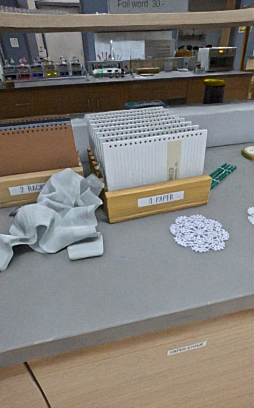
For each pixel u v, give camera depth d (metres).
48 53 6.566
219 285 0.363
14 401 0.405
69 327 0.316
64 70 2.573
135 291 0.358
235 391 0.641
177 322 0.348
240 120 0.796
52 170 0.558
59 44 6.512
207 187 0.514
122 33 4.368
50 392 0.421
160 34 4.505
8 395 0.391
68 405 0.464
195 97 2.567
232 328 0.441
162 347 0.421
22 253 0.431
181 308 0.334
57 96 2.278
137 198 0.477
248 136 0.836
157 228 0.477
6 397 0.392
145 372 0.462
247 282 0.366
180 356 0.457
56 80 2.486
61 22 0.514
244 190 0.587
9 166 0.538
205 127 0.782
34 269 0.400
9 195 0.542
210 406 0.661
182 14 0.554
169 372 0.487
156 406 0.575
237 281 0.368
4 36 4.064
